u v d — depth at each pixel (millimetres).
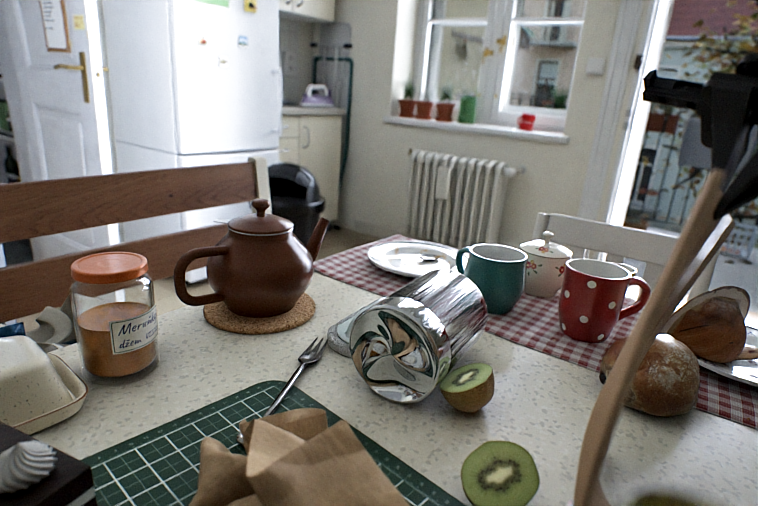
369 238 3690
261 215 646
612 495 412
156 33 2238
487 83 3257
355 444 332
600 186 2745
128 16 2335
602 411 248
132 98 2468
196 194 1210
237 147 2562
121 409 469
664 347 521
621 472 439
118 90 2527
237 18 2379
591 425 281
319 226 736
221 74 2384
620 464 448
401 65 3411
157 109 2364
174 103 2296
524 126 2985
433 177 3135
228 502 349
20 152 2530
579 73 2690
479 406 487
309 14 3167
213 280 627
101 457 404
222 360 562
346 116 3635
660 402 504
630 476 435
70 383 479
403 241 981
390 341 496
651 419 517
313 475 310
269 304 632
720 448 479
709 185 190
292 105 3301
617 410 210
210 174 1234
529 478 374
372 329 513
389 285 808
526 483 372
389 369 512
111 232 2142
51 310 909
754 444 490
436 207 3246
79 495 337
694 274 388
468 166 2983
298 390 512
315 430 385
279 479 296
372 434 462
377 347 511
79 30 1903
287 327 637
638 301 673
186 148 2331
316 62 3700
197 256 589
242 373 541
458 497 398
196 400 491
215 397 497
